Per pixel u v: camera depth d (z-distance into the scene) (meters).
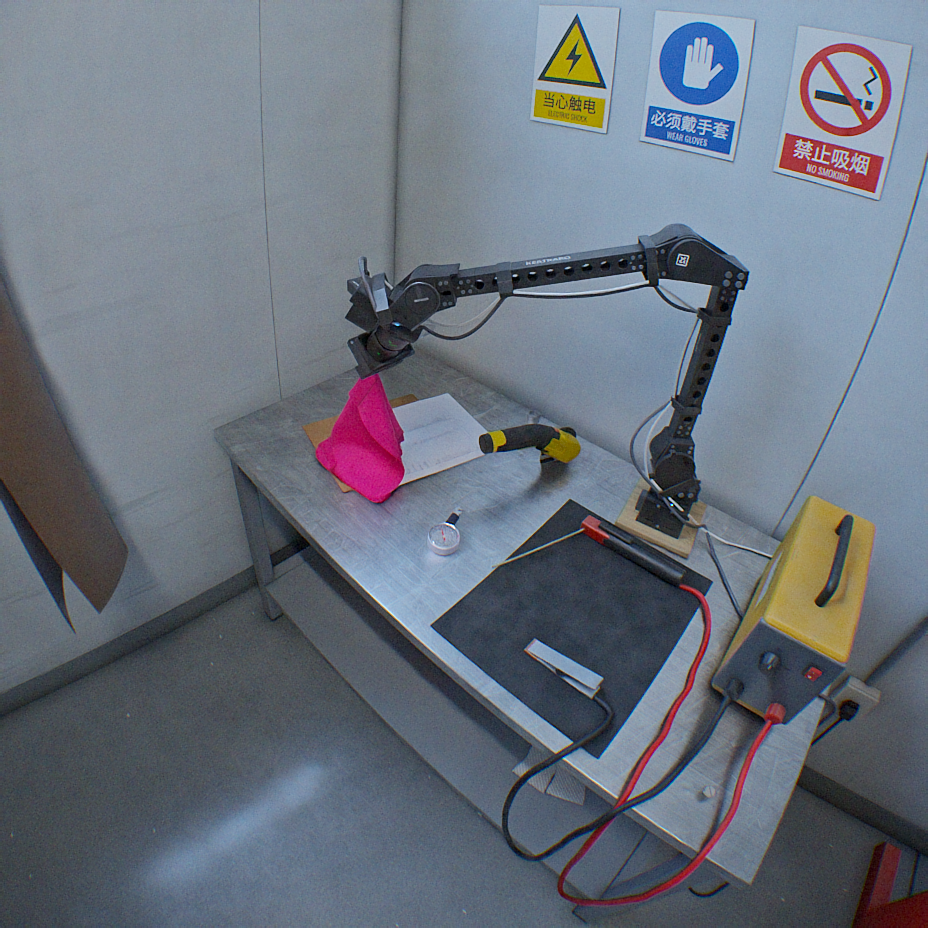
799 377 0.812
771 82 0.732
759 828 0.417
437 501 1.003
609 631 0.729
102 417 1.055
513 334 1.289
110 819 0.838
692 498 0.881
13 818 0.768
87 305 0.966
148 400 1.127
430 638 0.731
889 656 0.720
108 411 1.062
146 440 1.151
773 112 0.744
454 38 1.175
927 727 0.649
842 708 0.761
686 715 0.587
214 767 1.017
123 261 0.995
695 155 0.863
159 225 1.027
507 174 1.178
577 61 0.974
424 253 1.444
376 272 1.512
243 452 1.101
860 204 0.678
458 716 1.046
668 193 0.920
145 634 1.300
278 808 0.943
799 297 0.786
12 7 0.697
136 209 0.982
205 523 1.351
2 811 0.774
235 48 1.012
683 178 0.891
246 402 1.330
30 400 0.776
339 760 1.075
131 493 1.158
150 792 0.925
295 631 1.427
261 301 1.269
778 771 0.481
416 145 1.358
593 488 1.035
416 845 0.881
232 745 1.080
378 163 1.386
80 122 0.850
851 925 0.542
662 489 0.873
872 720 0.746
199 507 1.320
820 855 0.710
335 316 1.456
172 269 1.079
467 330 1.401
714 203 0.861
